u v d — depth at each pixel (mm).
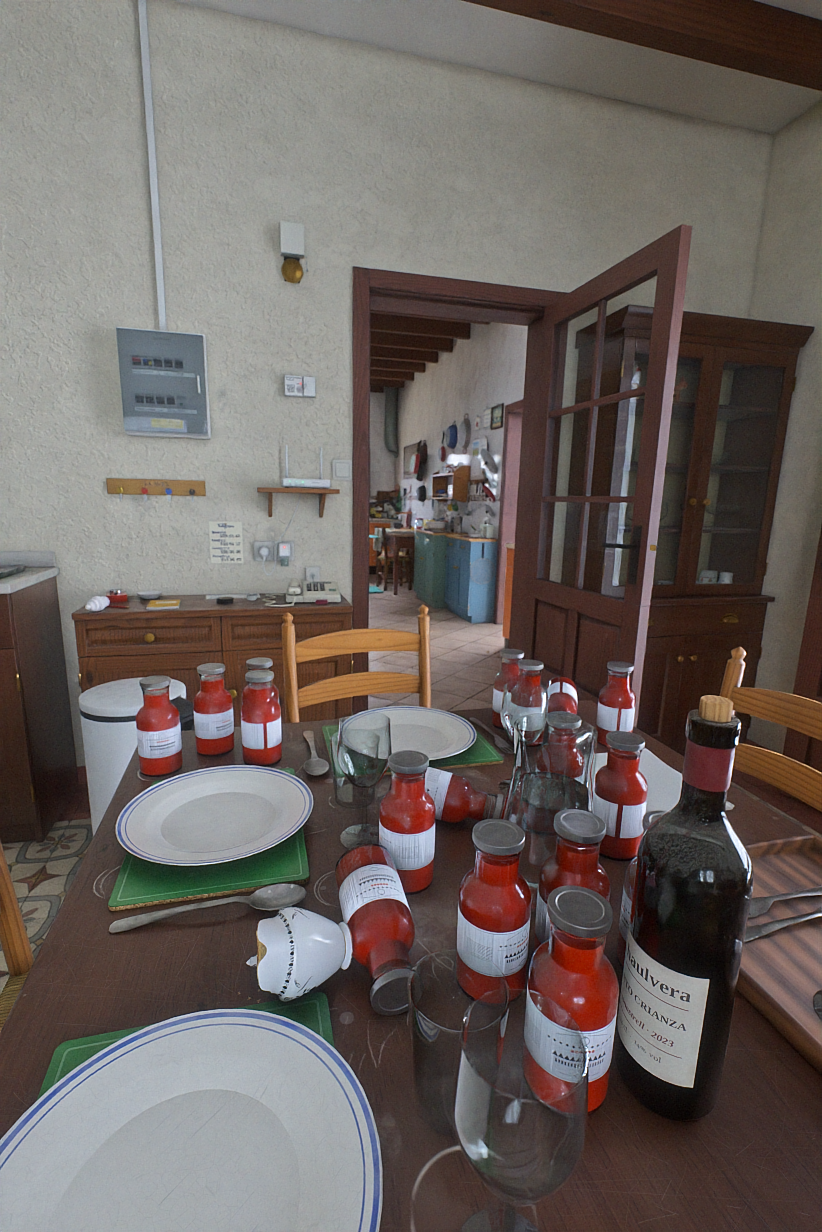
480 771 951
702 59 1984
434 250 2336
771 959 562
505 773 945
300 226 2157
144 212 2064
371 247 2275
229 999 509
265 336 2246
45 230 2003
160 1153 379
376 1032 480
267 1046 441
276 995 501
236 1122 399
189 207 2095
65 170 1982
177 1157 377
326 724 1136
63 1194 355
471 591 5736
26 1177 354
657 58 2167
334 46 2103
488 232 2374
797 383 2518
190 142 2054
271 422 2317
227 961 550
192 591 2377
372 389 9382
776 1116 421
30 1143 371
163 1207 351
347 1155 368
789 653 2601
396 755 653
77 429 2152
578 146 2392
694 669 2634
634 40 1909
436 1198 367
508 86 2277
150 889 640
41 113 1934
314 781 905
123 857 705
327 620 2201
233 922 601
